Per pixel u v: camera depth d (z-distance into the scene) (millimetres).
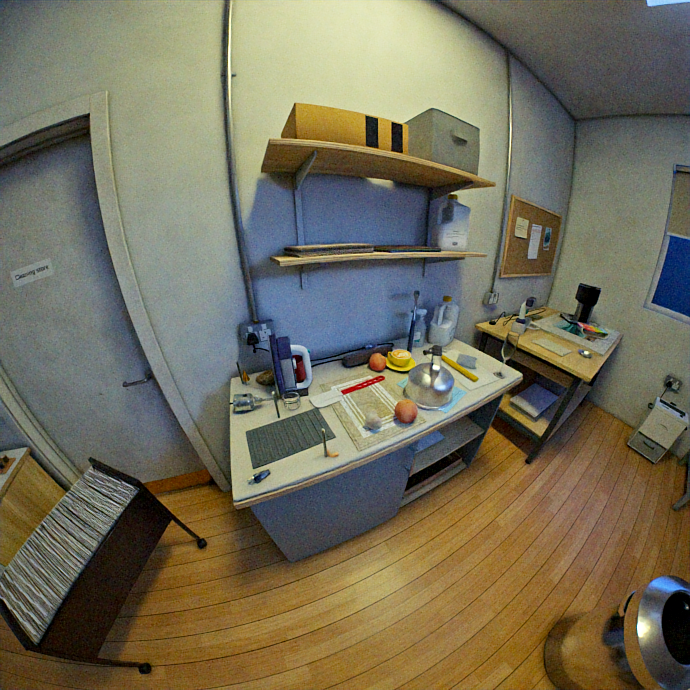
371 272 1097
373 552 1002
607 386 1634
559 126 1172
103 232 630
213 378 990
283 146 505
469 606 695
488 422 1139
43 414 721
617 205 1215
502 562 845
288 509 652
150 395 972
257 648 574
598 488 1038
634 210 1093
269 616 711
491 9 479
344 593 822
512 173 1186
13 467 504
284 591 823
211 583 812
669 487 782
